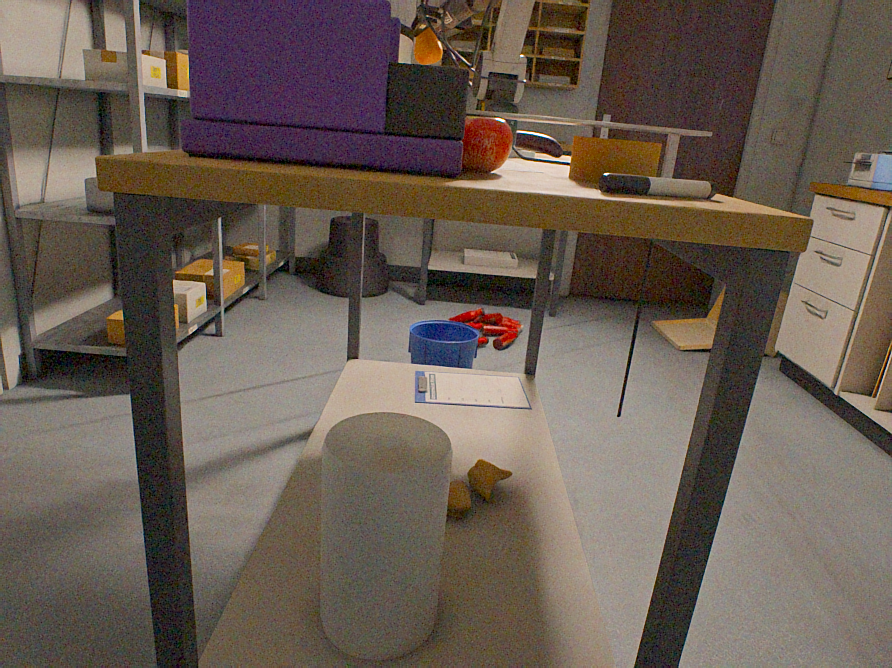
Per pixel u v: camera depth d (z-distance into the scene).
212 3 0.542
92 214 1.936
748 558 1.482
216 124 0.576
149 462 0.617
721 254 0.606
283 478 1.650
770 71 3.381
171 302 0.590
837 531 1.619
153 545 0.649
